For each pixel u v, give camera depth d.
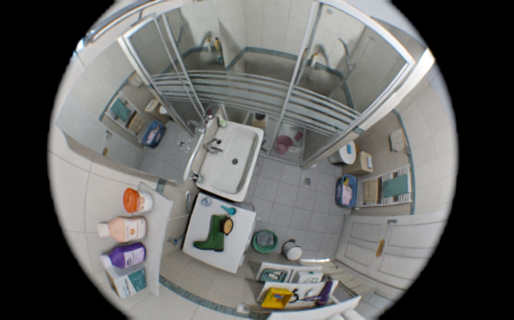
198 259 0.787
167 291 0.269
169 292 0.270
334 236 1.465
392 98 0.335
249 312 0.301
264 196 1.736
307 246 1.441
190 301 0.277
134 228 0.262
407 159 0.683
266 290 0.465
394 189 0.770
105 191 0.210
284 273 0.718
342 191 1.502
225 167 1.156
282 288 0.463
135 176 0.373
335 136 0.854
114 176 0.259
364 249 0.841
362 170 1.372
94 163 0.163
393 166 0.931
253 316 0.271
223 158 1.170
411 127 0.616
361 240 0.976
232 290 0.510
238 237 0.821
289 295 0.407
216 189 0.960
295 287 0.463
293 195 1.739
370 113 0.541
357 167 1.446
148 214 0.354
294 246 1.270
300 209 1.661
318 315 0.166
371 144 1.499
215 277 0.616
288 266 0.752
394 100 0.335
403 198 0.591
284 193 1.751
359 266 0.728
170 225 0.681
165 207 0.372
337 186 1.768
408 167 0.616
